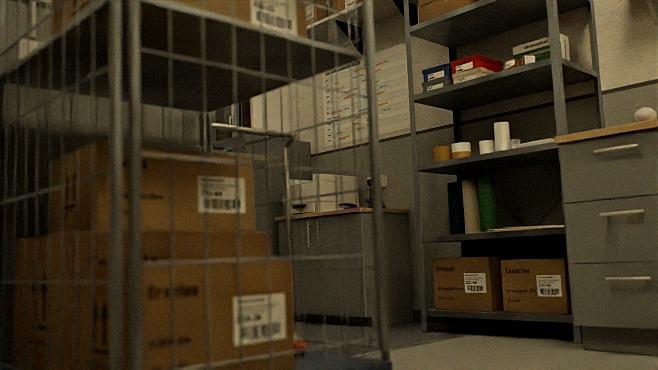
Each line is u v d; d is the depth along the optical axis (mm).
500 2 3257
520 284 3100
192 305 1272
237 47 1535
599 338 2626
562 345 2791
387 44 4382
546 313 3002
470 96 3553
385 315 1552
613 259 2541
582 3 3315
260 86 1886
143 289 1200
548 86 3404
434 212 4019
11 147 1800
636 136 2499
